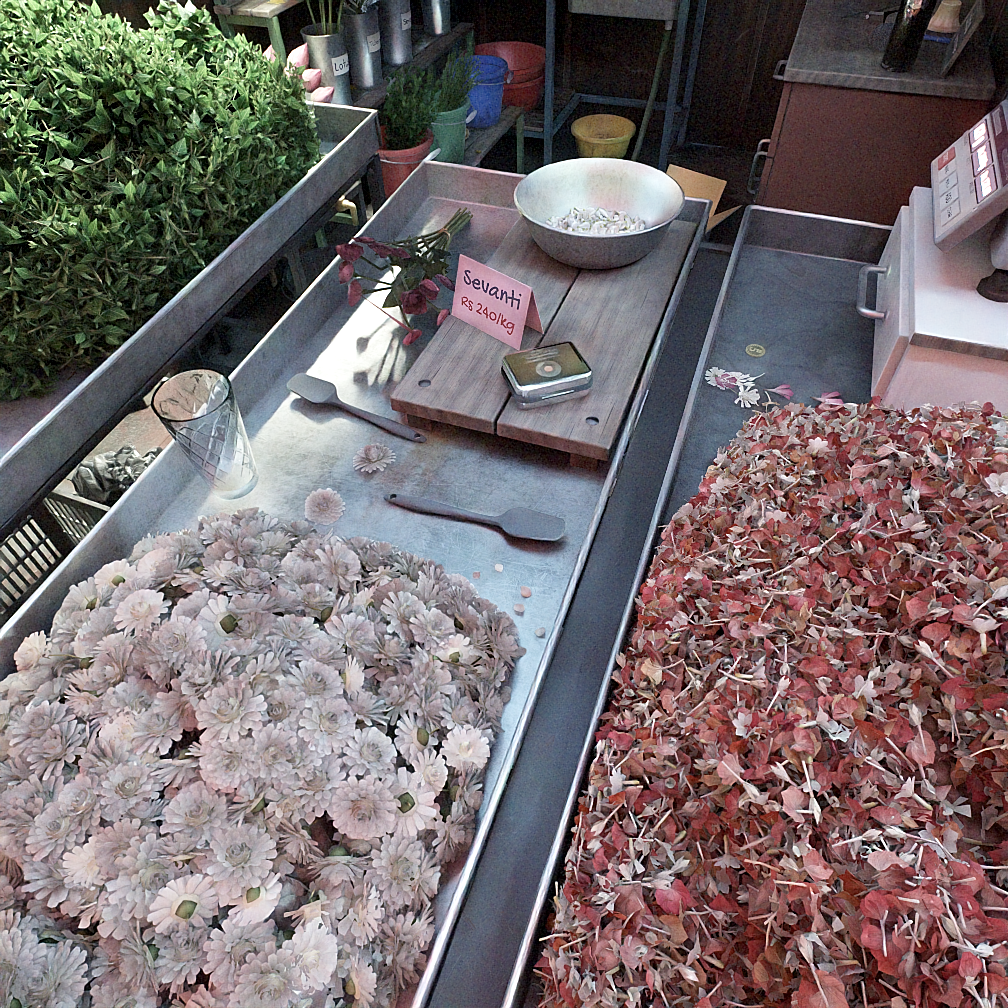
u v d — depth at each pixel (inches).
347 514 31.58
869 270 37.17
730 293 40.60
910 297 31.93
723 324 38.88
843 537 21.85
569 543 30.11
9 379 32.64
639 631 23.20
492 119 110.21
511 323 35.09
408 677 23.72
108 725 21.21
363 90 92.17
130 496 29.82
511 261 40.96
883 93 61.89
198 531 29.26
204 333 37.41
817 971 14.53
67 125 34.13
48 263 30.30
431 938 20.36
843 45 66.22
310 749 20.76
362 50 88.91
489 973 20.80
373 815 20.06
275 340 36.59
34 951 18.70
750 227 42.79
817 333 38.10
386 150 87.49
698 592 23.25
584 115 136.24
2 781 21.08
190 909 18.51
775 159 68.55
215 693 20.26
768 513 23.26
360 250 36.87
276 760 20.17
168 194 34.42
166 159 34.99
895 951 14.09
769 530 22.91
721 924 17.93
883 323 34.36
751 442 26.85
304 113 41.40
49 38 35.56
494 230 45.85
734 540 23.40
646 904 18.59
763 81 122.12
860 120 63.88
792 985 15.62
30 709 21.81
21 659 25.76
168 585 25.61
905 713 18.03
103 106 34.02
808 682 19.06
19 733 21.30
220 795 20.23
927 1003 13.31
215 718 20.08
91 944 20.27
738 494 26.03
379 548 28.81
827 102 63.79
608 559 29.75
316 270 91.78
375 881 20.40
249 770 19.93
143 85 33.62
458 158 101.41
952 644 17.88
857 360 36.62
